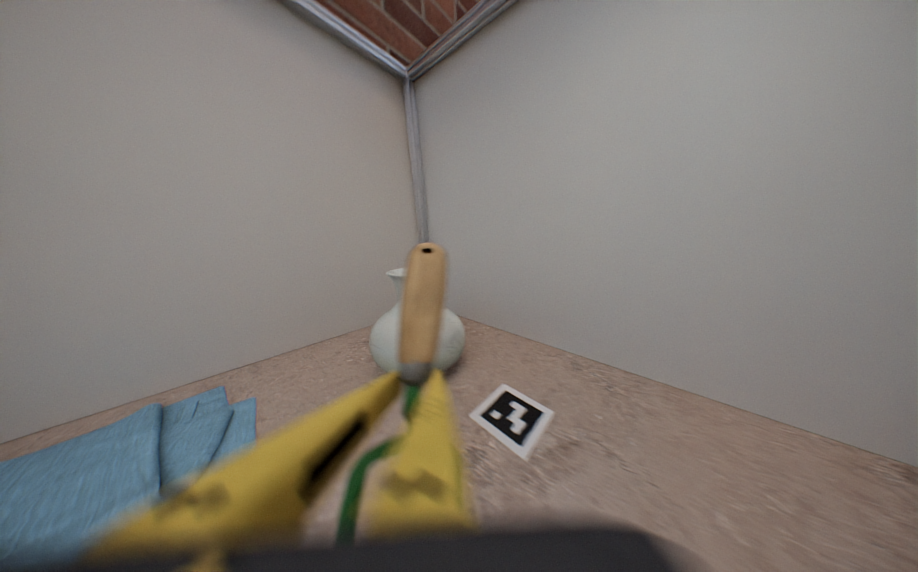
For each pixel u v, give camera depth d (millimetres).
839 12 165
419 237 581
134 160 244
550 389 320
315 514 174
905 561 151
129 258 259
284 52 306
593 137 286
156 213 264
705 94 217
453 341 299
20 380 230
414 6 448
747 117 207
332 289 449
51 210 218
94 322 253
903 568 148
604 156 286
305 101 337
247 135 302
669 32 219
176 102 253
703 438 243
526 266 420
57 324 237
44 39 195
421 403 81
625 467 212
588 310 371
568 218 341
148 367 293
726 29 198
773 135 201
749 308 249
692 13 206
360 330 519
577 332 399
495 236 443
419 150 491
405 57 463
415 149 483
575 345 411
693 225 255
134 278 265
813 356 231
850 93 173
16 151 199
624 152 272
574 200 326
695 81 219
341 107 374
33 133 202
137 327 277
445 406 78
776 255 224
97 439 228
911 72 157
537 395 308
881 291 193
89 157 224
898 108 164
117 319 264
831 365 225
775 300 234
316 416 70
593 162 295
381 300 549
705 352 289
